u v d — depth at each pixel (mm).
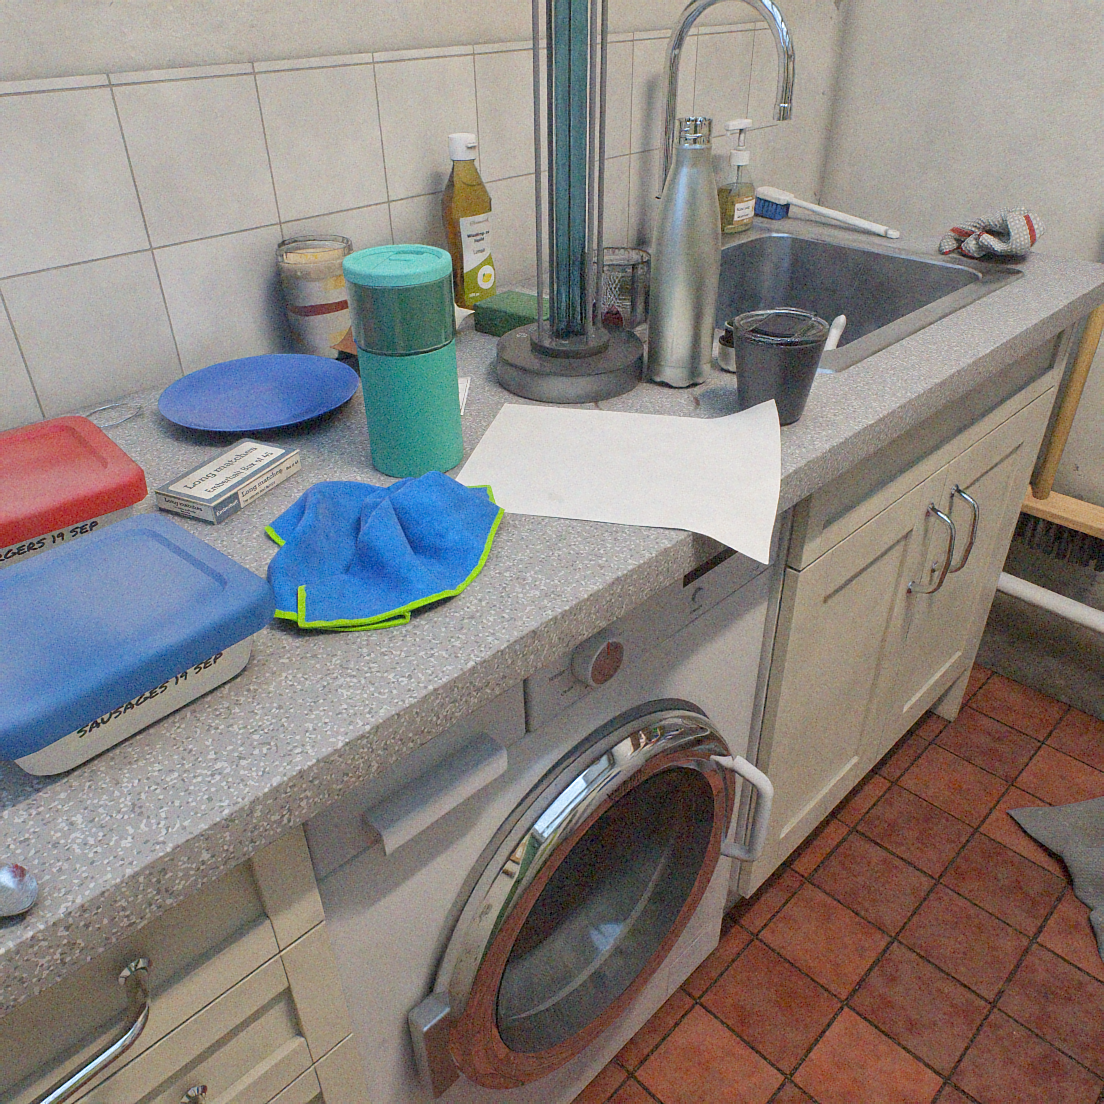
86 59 834
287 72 959
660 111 1379
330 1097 726
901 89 1616
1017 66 1476
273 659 587
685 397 937
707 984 1358
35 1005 496
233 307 1016
